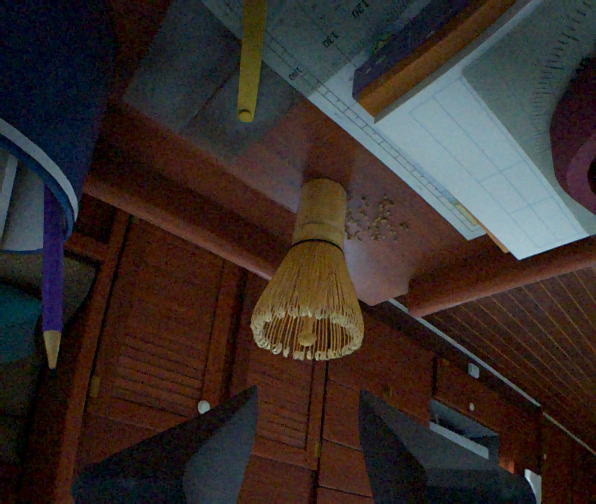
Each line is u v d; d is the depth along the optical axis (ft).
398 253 1.076
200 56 0.597
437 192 0.851
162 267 3.615
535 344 6.434
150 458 0.363
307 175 0.840
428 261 1.095
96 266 3.277
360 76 0.589
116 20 0.556
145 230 3.479
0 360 3.382
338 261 0.818
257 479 4.260
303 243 0.820
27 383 4.174
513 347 6.618
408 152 0.644
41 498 3.371
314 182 0.847
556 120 0.513
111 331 3.295
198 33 0.566
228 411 0.481
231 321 4.125
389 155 0.768
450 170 0.671
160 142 0.756
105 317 3.279
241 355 4.124
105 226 3.293
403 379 5.752
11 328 3.044
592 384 7.524
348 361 5.085
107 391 3.272
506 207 0.736
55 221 0.550
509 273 0.976
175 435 0.412
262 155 0.791
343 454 4.960
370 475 0.547
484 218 0.773
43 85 0.454
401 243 1.036
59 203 0.553
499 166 0.648
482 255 1.032
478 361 7.232
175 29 0.562
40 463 3.612
